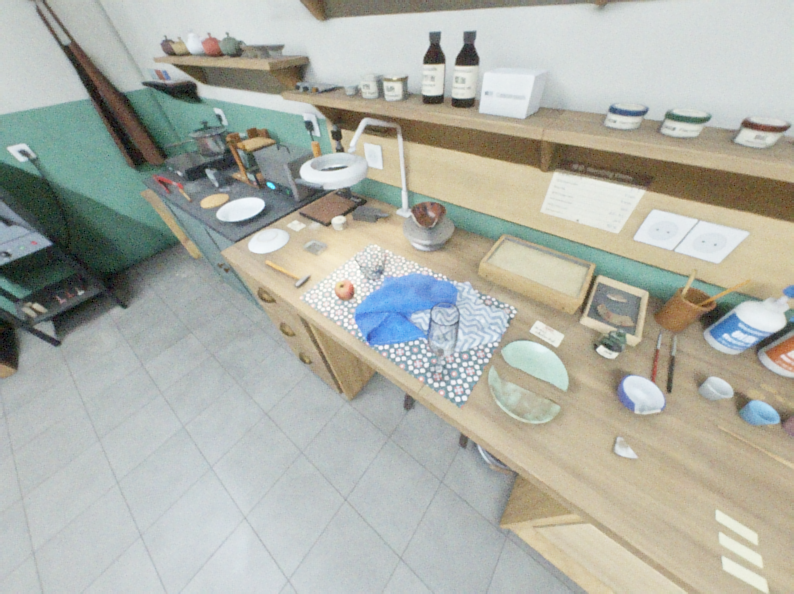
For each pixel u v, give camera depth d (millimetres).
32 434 1360
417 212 915
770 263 547
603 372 592
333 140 1110
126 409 1435
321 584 959
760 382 560
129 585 972
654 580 507
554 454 487
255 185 1320
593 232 720
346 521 1080
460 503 1106
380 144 976
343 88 909
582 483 455
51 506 1146
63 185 1834
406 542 1029
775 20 398
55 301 1740
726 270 598
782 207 493
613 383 574
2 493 1184
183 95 1719
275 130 1345
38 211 1792
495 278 786
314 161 671
